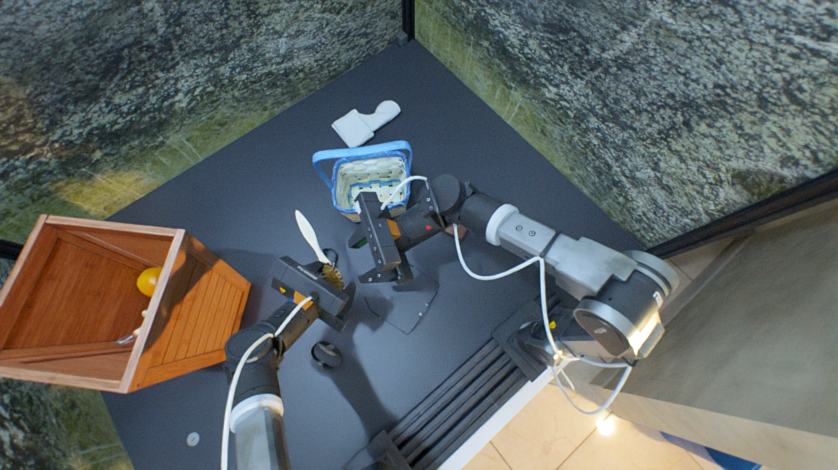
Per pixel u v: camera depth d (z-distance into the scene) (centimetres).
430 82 101.3
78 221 53.6
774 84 45.4
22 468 53.1
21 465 53.3
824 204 128.1
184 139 85.0
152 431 71.1
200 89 78.0
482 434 70.6
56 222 53.5
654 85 57.8
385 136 95.0
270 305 79.6
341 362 75.3
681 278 158.3
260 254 83.8
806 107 44.3
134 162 81.0
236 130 93.1
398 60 104.2
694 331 121.4
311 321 54.1
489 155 92.7
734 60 47.2
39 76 58.2
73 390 68.9
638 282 33.7
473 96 99.4
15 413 57.3
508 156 92.5
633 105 63.0
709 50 48.8
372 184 88.1
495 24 77.6
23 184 69.2
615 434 137.3
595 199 86.6
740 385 85.0
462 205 47.1
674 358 115.8
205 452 69.7
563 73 71.0
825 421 63.1
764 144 50.4
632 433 137.4
